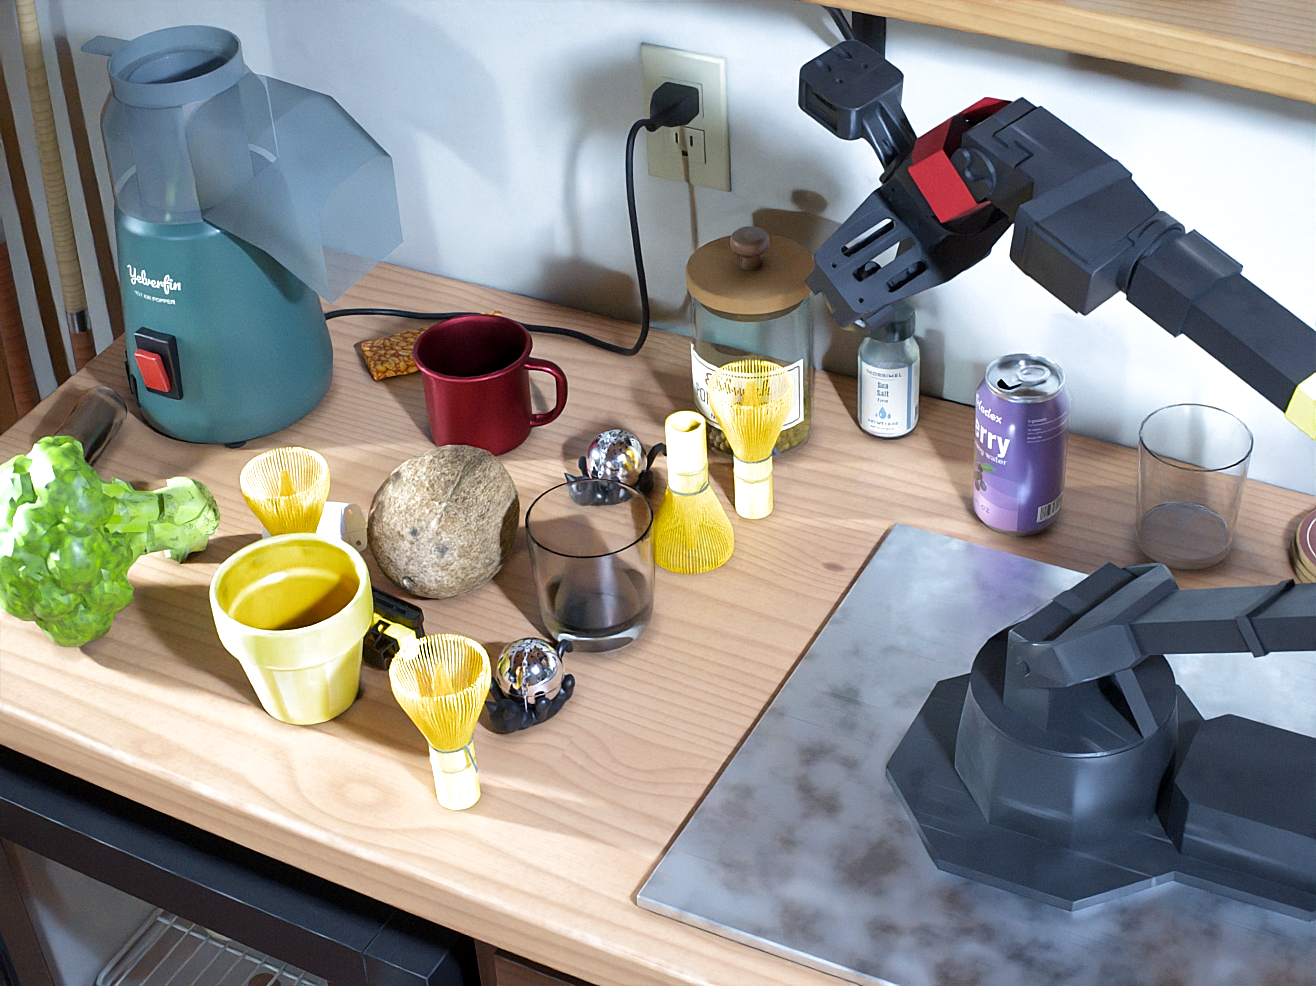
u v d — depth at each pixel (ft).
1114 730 4.066
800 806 4.327
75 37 6.271
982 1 4.071
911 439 5.351
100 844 4.866
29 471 4.697
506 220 5.867
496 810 4.414
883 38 4.952
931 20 4.149
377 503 4.820
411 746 4.577
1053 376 4.860
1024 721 4.101
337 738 4.607
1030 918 4.052
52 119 6.272
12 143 6.685
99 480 4.683
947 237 3.938
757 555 5.025
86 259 6.830
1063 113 4.855
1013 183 3.594
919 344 5.434
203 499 5.036
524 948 4.247
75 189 6.662
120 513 4.874
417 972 4.513
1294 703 4.471
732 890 4.157
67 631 4.778
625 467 5.130
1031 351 5.279
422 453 4.916
